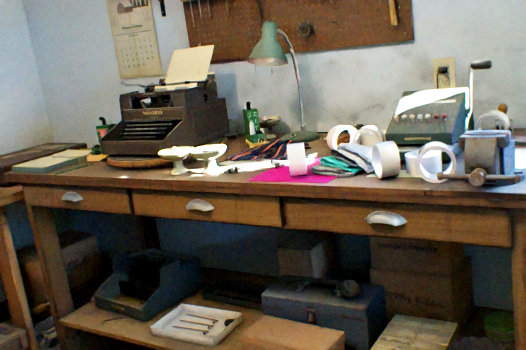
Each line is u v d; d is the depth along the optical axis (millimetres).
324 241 2297
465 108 1728
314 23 2195
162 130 2184
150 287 2624
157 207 1965
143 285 2656
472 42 1930
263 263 2670
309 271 2223
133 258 2715
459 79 1983
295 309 2034
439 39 1985
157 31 2655
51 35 3056
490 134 1331
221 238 2772
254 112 2188
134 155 2144
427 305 1999
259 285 2465
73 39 2972
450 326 1874
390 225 1508
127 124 2287
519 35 1848
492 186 1357
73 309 2571
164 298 2446
